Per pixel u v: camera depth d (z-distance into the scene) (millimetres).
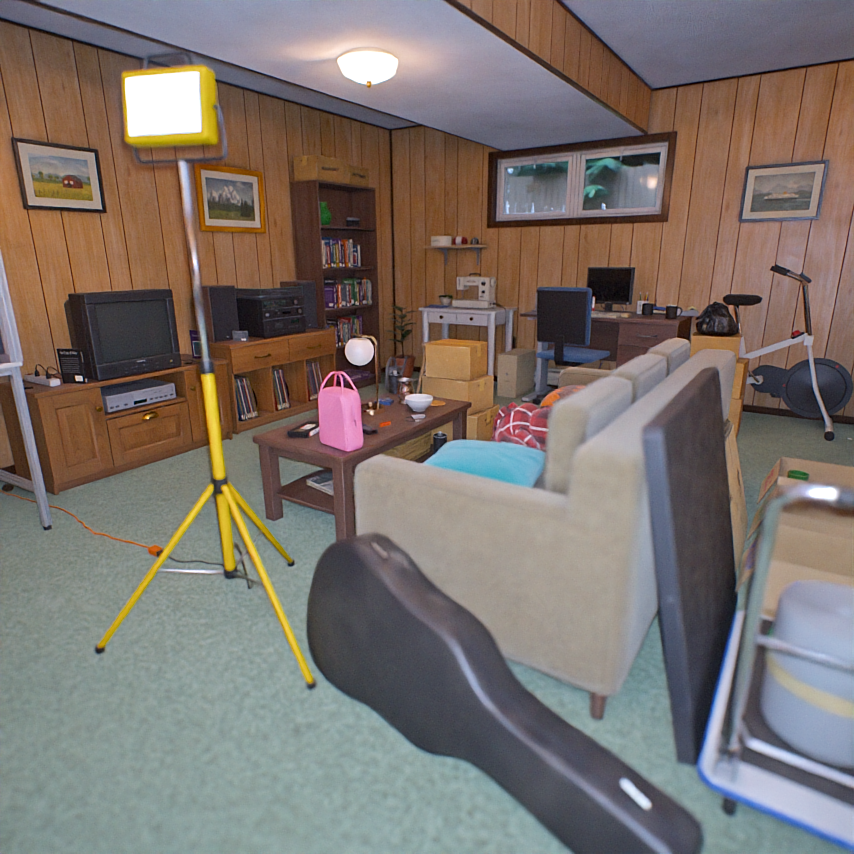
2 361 2415
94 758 1455
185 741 1504
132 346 3298
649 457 1267
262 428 4240
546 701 1628
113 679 1727
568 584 1453
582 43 3167
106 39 3306
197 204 4085
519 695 1341
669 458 1281
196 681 1716
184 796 1350
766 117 4053
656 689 1669
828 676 1218
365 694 1554
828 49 3570
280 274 4824
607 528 1373
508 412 2568
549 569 1474
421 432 2915
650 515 1297
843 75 3778
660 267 4664
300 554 2442
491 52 2637
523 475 1854
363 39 2465
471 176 5366
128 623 1991
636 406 1778
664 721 1555
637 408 1752
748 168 4155
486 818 1291
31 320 3331
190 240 1595
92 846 1237
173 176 3914
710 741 1309
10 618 2024
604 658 1461
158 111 1465
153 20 2249
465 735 1329
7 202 3146
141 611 2058
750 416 4442
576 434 1533
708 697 1540
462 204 5484
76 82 3338
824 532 2042
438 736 1385
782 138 4032
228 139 4222
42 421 2946
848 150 3854
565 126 4178
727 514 1938
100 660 1809
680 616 1320
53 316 3424
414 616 1419
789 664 1329
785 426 4179
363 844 1237
